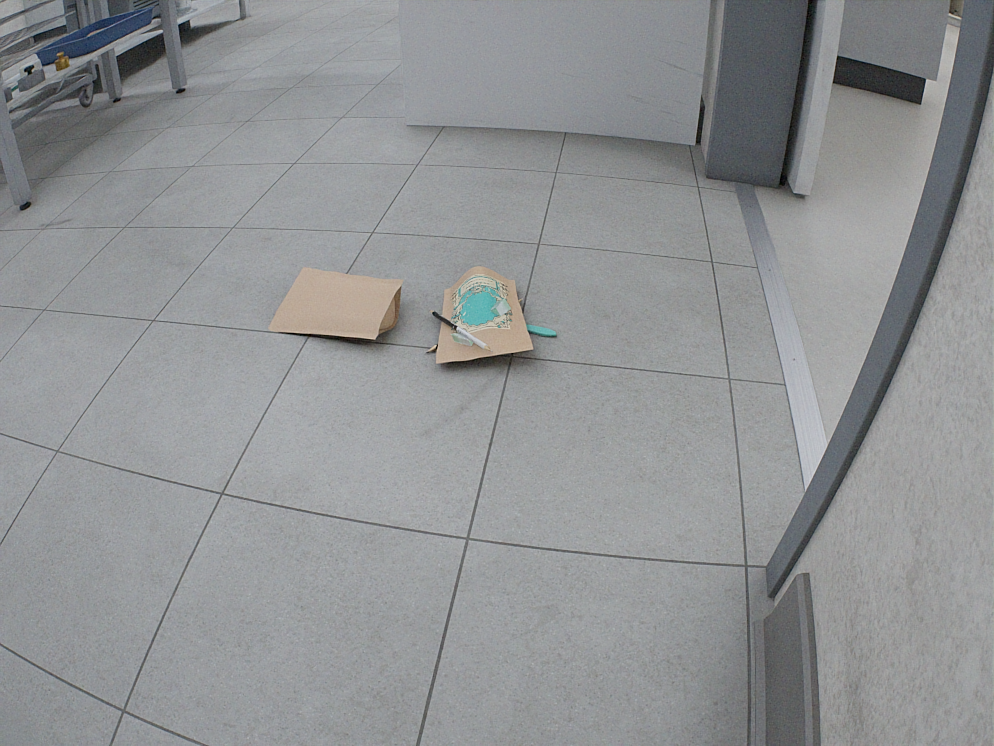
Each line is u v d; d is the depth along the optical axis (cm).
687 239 116.1
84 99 203.9
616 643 59.7
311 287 100.0
